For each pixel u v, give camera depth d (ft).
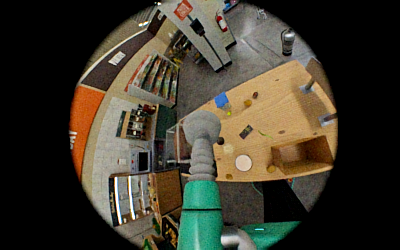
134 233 2.808
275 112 1.247
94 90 3.496
